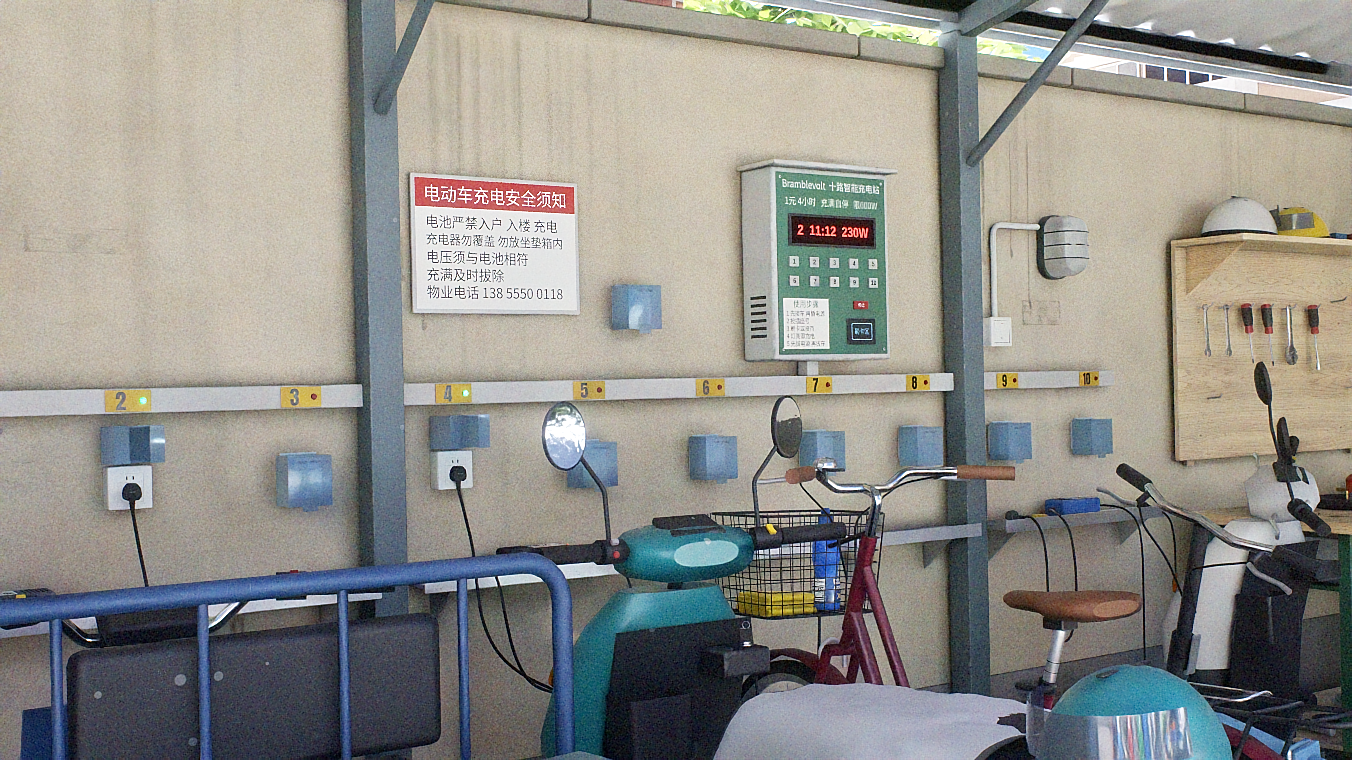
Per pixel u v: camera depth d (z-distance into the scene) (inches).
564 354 142.61
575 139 143.51
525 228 139.64
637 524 147.06
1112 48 182.31
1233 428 197.64
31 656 115.74
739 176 154.47
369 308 127.67
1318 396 208.45
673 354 149.65
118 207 119.70
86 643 90.71
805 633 158.80
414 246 133.36
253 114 125.93
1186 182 195.25
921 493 168.37
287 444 127.31
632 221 147.06
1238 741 95.79
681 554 106.29
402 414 129.26
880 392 165.07
